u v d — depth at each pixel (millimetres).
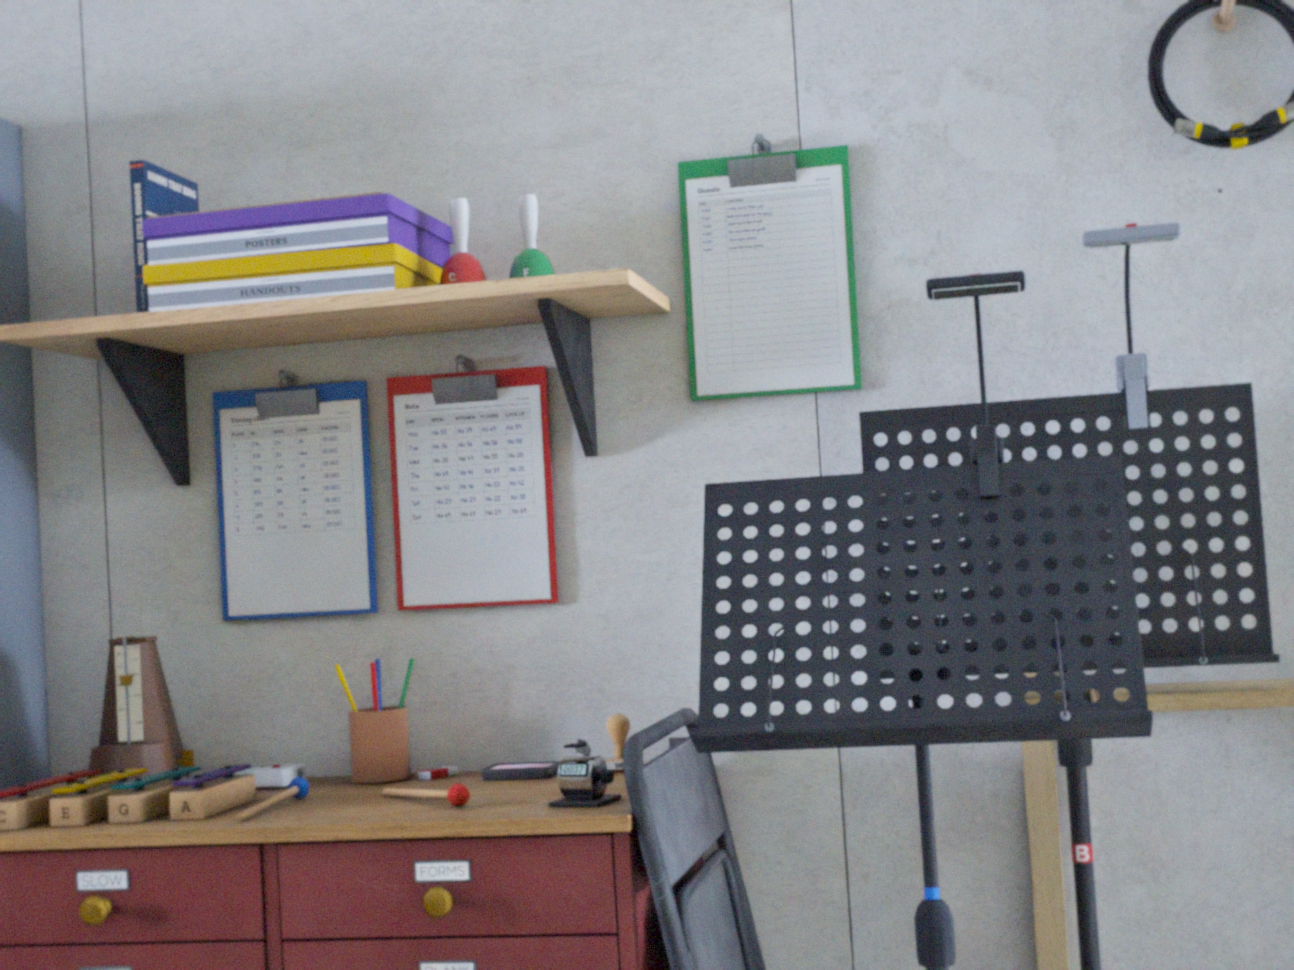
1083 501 1940
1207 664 2061
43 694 2546
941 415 2186
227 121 2528
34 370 2577
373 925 1975
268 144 2515
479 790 2203
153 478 2535
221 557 2495
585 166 2420
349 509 2457
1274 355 2233
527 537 2405
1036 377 2291
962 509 1966
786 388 2340
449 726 2435
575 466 2411
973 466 1990
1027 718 1782
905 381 2324
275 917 2002
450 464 2430
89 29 2576
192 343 2421
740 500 2030
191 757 2397
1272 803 2217
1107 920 2253
